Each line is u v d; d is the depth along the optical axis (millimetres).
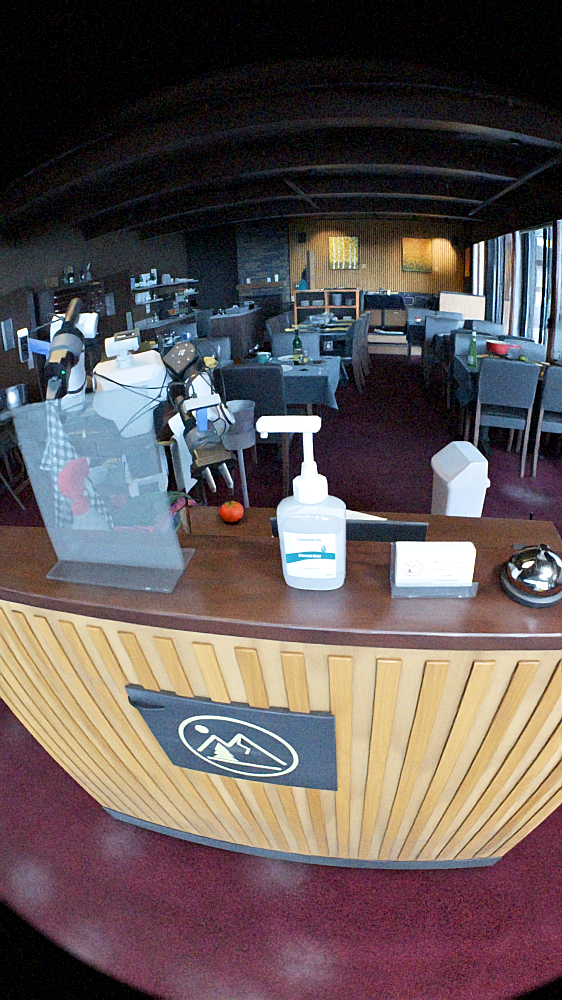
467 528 1004
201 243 8356
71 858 1008
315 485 454
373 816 787
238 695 572
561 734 561
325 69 1364
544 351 3828
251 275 8457
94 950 720
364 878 1070
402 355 7459
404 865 1055
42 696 700
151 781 837
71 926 774
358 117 1844
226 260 8618
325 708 566
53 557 581
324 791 737
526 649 459
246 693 557
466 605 491
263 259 8218
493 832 853
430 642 464
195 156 2893
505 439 3978
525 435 3145
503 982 678
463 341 3916
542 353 3839
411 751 605
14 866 899
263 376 2567
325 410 4659
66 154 1737
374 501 2980
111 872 1002
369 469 3396
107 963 691
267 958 818
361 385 5557
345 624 473
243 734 614
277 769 674
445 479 2324
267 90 1557
